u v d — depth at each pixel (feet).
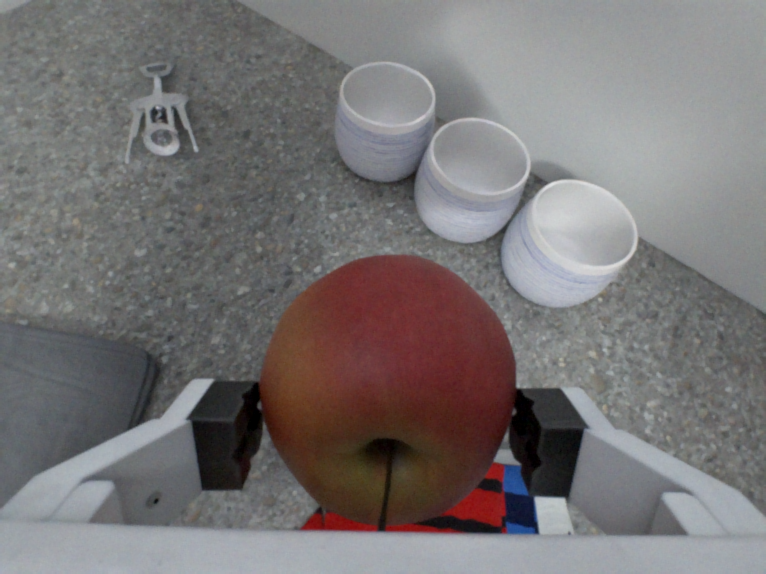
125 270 1.195
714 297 1.345
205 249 1.251
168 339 1.117
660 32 0.990
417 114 1.436
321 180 1.411
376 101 1.451
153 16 1.727
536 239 1.069
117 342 1.057
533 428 0.280
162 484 0.251
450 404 0.247
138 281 1.184
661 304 1.314
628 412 1.144
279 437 0.275
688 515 0.196
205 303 1.173
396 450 0.289
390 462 0.272
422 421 0.247
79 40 1.619
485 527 0.901
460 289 0.298
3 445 0.922
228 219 1.306
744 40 0.906
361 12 1.474
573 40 1.120
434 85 1.506
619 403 1.153
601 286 1.106
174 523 0.929
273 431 0.281
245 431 0.302
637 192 1.316
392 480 0.281
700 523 0.192
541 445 0.270
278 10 1.714
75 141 1.390
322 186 1.400
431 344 0.253
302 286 1.225
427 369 0.247
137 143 1.411
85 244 1.221
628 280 1.343
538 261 1.088
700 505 0.202
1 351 1.014
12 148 1.354
